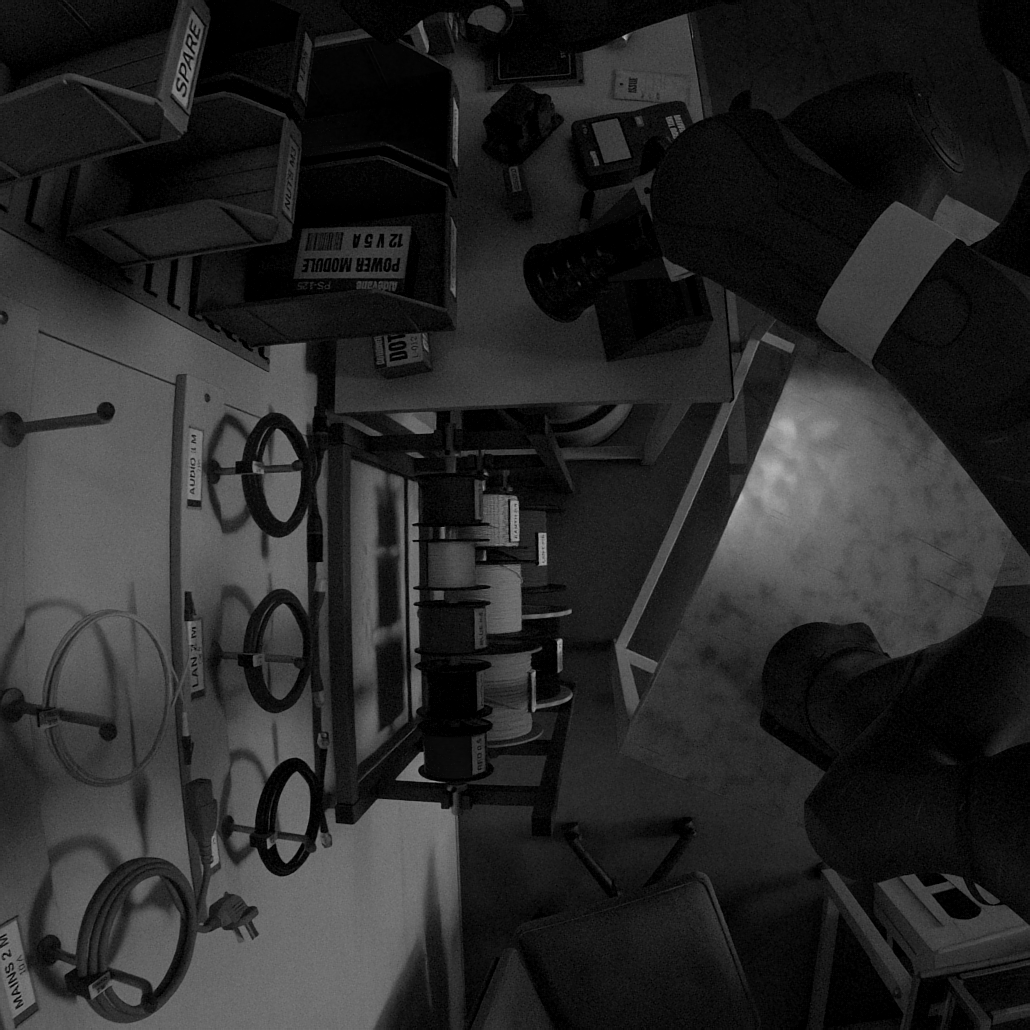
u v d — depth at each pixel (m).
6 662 0.367
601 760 1.733
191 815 0.482
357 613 1.095
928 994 0.946
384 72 0.671
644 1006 1.234
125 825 0.484
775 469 0.825
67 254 0.437
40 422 0.372
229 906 0.496
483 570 1.147
